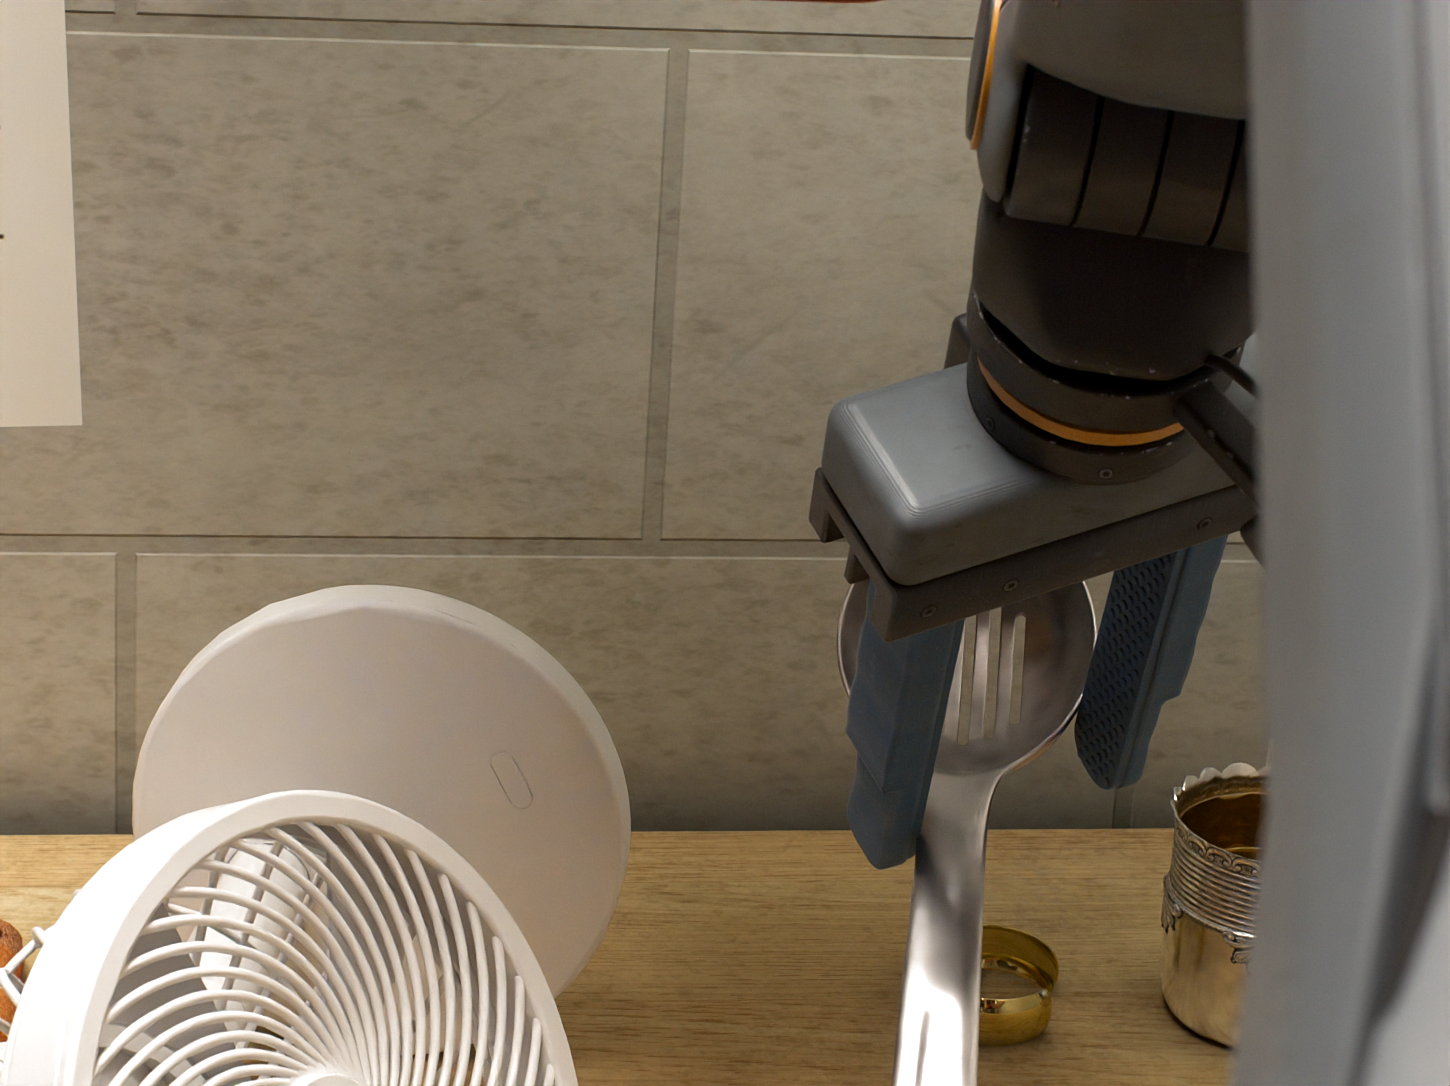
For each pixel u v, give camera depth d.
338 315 1.316
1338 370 0.283
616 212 1.318
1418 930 0.251
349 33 1.279
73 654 1.350
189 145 1.285
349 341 1.321
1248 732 1.436
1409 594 0.267
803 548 1.378
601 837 1.175
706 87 1.305
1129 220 0.801
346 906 0.974
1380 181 0.286
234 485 1.335
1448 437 0.271
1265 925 0.283
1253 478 0.835
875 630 0.941
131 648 1.353
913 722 0.948
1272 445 0.308
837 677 1.400
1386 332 0.279
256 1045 1.214
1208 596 0.968
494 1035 1.038
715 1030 1.245
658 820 1.412
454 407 1.336
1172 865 1.260
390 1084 0.978
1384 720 0.262
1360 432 0.278
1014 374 0.853
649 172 1.314
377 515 1.347
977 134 0.803
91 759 1.367
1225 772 1.286
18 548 1.331
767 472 1.364
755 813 1.417
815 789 1.417
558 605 1.372
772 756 1.409
